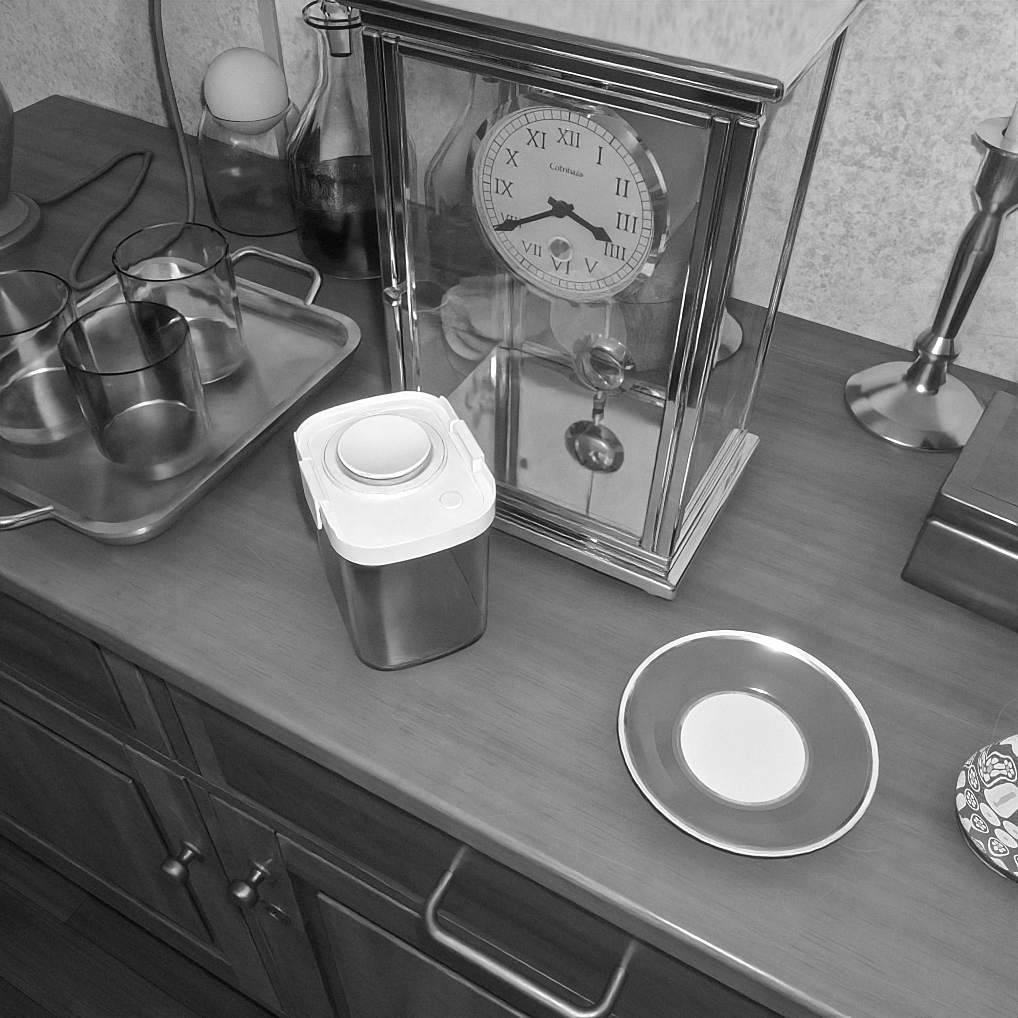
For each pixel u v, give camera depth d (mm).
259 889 808
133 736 715
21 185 927
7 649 724
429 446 514
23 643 695
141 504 627
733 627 572
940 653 562
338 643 558
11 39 1075
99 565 595
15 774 1000
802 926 450
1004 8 611
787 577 600
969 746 519
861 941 446
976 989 432
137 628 563
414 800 498
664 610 580
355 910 714
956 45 637
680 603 584
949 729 526
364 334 769
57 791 955
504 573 598
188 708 621
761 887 463
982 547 552
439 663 550
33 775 963
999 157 574
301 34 883
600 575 598
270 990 1038
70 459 655
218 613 571
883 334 787
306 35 881
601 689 540
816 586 595
